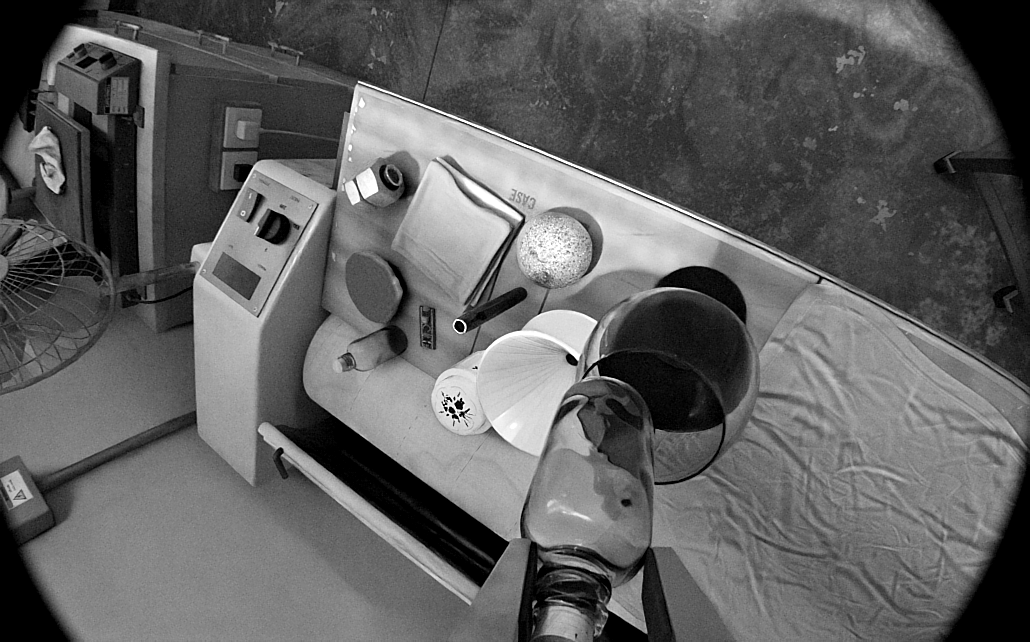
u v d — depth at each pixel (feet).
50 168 2.591
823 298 1.183
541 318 1.457
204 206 3.264
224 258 1.975
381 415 1.952
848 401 1.222
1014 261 2.492
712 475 1.475
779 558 1.444
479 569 1.970
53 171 2.606
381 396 1.947
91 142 2.975
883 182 3.288
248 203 1.956
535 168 1.456
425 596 2.410
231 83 2.974
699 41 3.602
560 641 0.339
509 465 1.762
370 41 5.026
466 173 1.574
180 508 2.346
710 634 0.311
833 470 1.290
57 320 1.748
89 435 2.483
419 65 4.839
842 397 1.227
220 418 2.276
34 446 2.259
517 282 1.605
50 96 3.249
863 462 1.242
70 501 2.113
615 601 1.662
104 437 2.515
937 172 2.996
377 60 5.058
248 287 1.914
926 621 1.248
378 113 1.668
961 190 3.024
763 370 1.310
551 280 1.434
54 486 2.080
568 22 4.028
